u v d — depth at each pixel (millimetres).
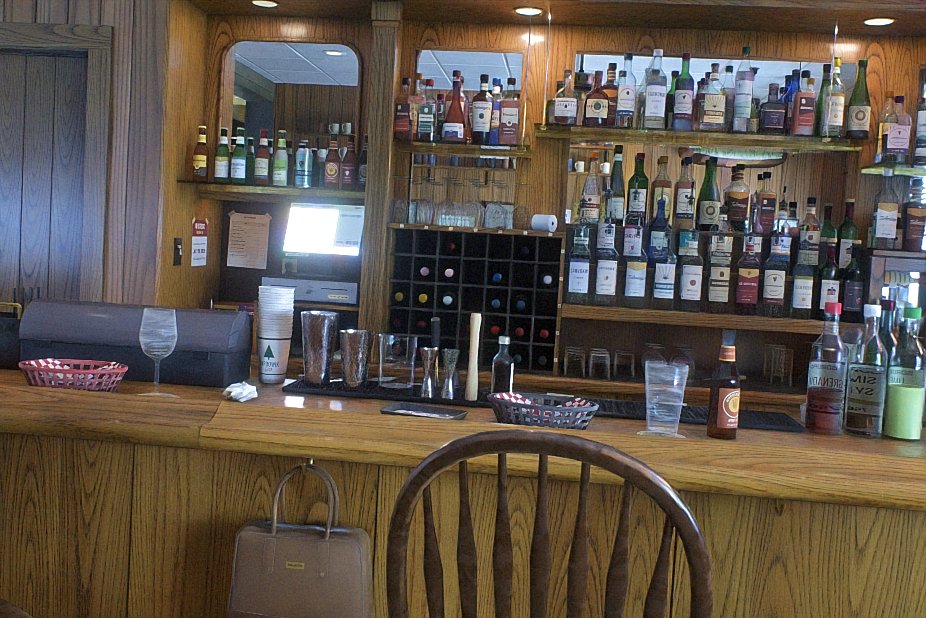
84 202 3600
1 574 2080
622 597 1097
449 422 1774
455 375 2525
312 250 3708
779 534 1879
